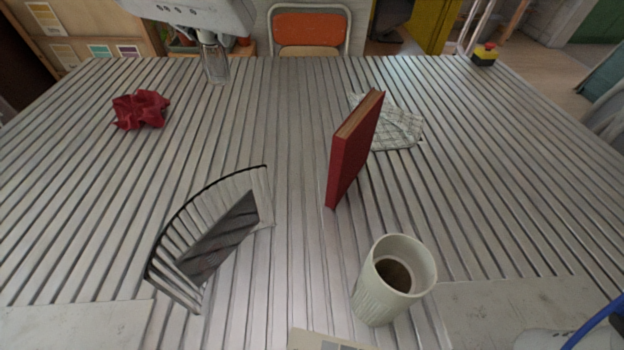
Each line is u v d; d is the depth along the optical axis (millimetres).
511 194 608
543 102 878
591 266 484
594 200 592
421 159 674
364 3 1216
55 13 1152
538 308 424
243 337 395
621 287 459
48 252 481
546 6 3163
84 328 392
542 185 621
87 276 461
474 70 1043
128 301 419
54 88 875
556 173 649
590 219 560
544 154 697
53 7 1134
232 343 390
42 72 1334
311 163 655
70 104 813
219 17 304
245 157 665
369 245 504
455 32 3435
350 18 1240
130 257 481
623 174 655
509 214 561
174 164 643
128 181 602
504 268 478
